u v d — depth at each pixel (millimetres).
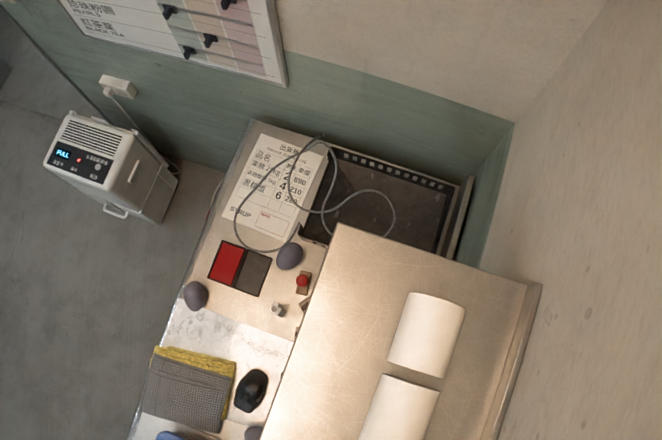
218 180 2209
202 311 1227
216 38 1012
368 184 1300
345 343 557
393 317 563
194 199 2189
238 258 1247
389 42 864
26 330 2044
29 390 1974
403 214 1280
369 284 573
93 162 1621
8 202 2202
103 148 1633
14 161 2257
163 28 1050
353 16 824
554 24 653
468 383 543
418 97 1019
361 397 541
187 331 1214
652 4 416
